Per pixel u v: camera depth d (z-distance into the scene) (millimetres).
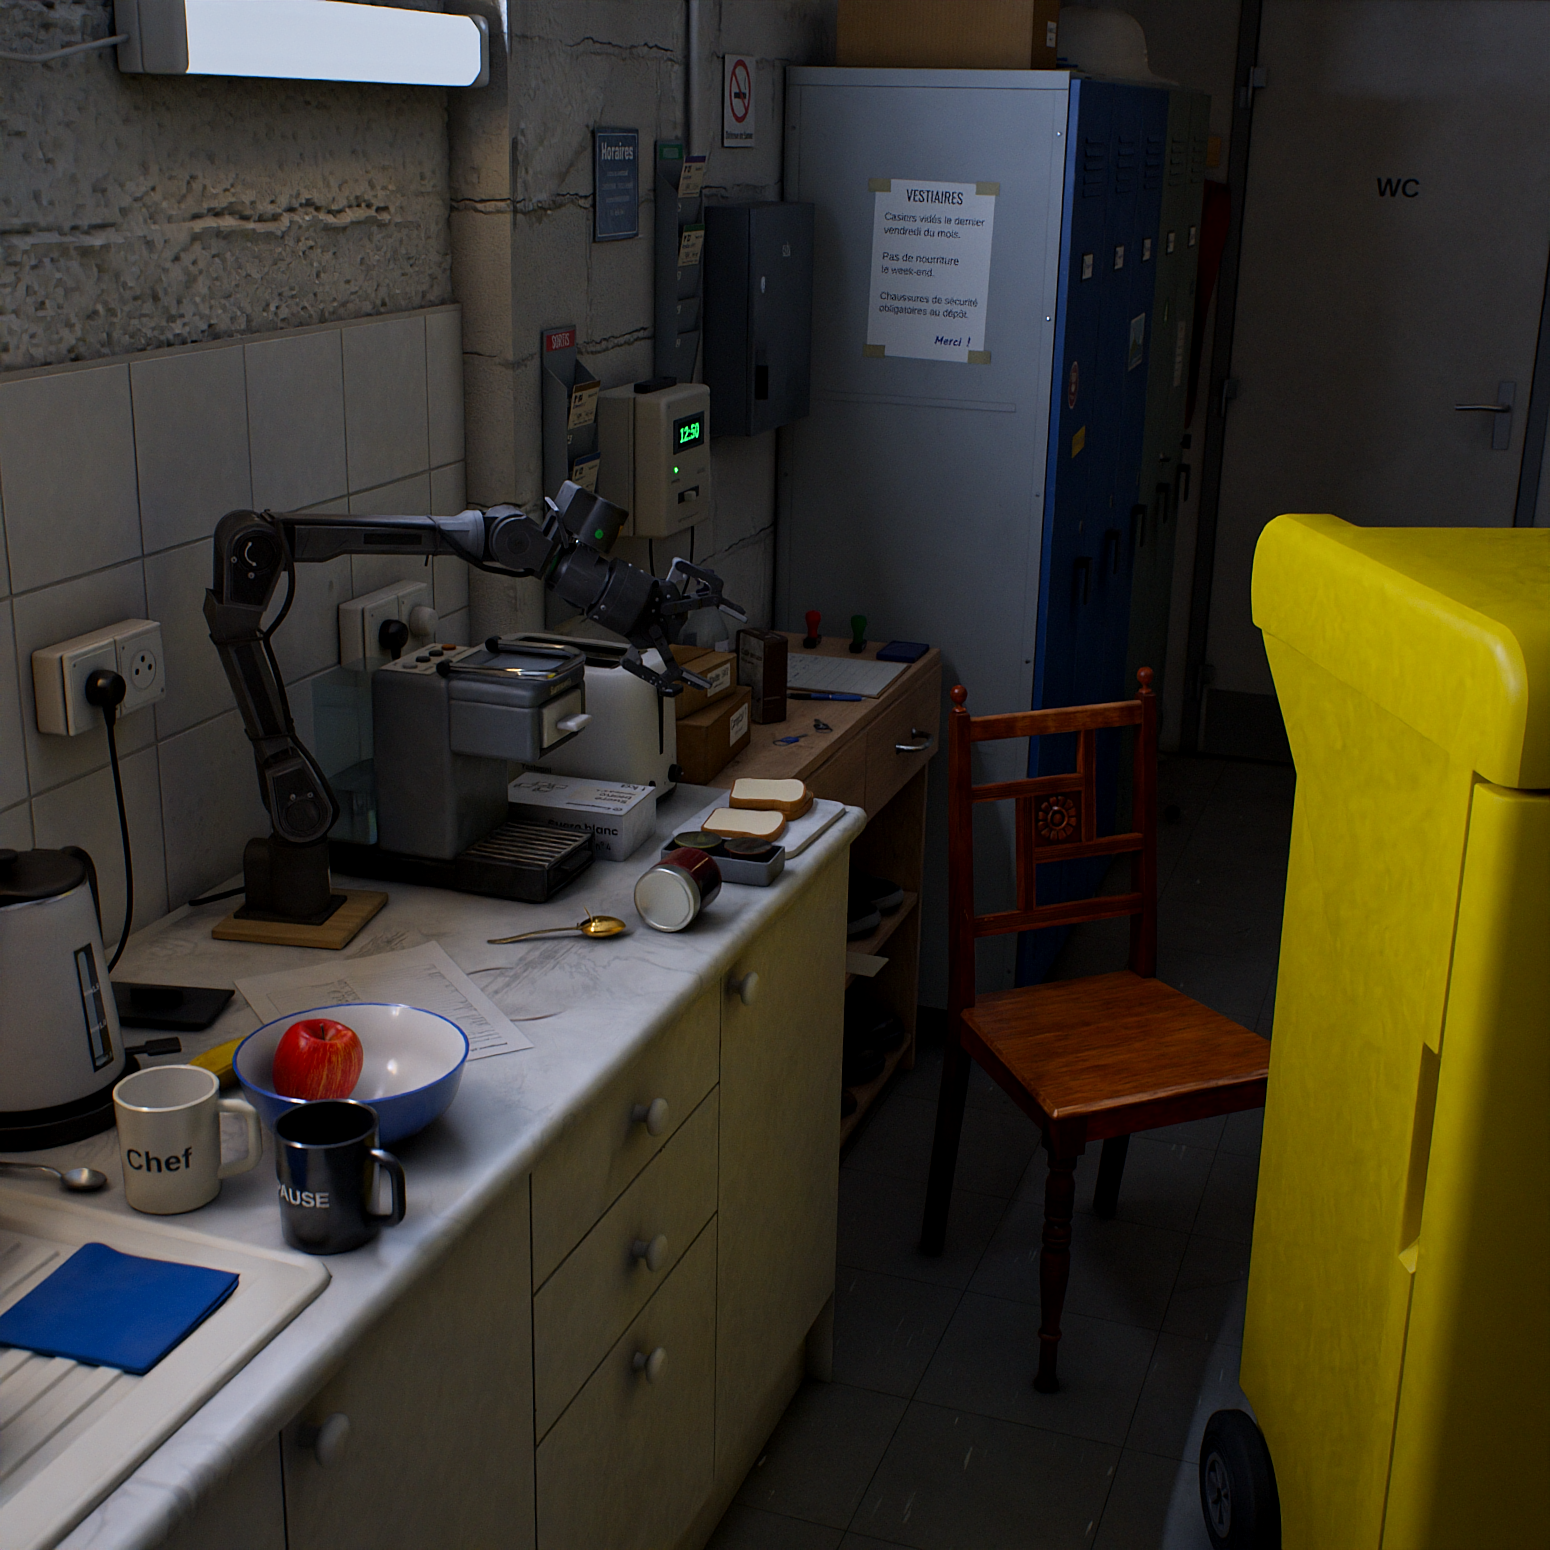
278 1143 1561
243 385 2232
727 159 3301
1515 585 1939
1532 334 5246
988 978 3840
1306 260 5379
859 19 3471
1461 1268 1884
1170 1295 3138
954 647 3679
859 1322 3049
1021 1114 3702
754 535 3639
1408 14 5135
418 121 2544
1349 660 2087
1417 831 1961
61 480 1967
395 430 2551
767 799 2549
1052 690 3735
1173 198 4348
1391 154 5239
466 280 2663
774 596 3783
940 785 3763
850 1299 3108
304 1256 1563
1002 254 3455
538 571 2186
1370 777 2076
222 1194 1665
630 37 2896
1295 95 5276
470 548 2159
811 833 2509
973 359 3521
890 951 3810
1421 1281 1924
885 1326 3041
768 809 2552
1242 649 5723
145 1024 1963
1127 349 4044
